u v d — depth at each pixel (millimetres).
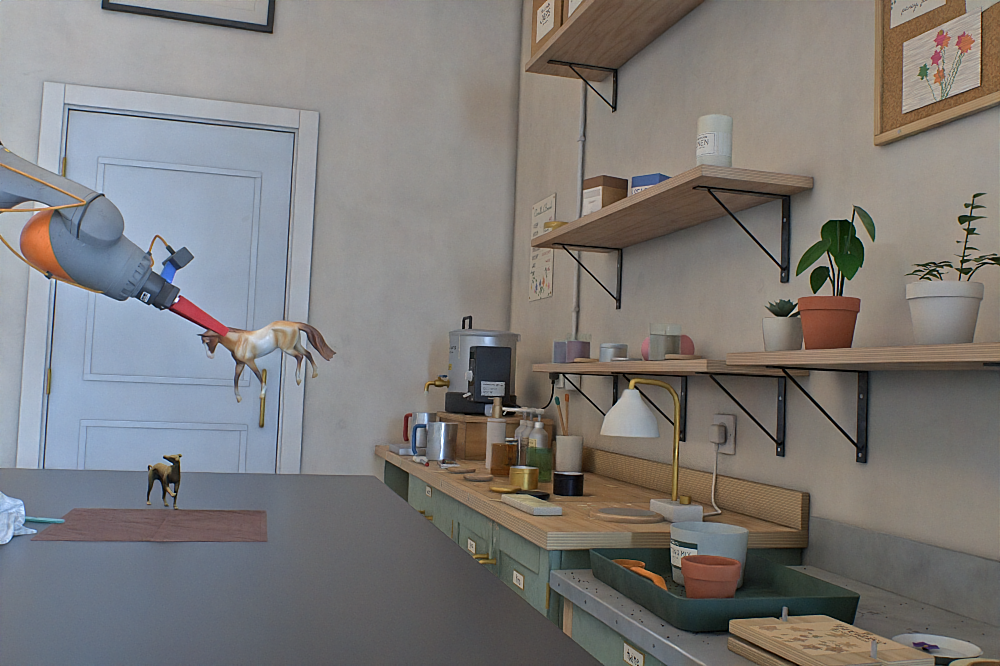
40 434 3249
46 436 3265
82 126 3342
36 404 3245
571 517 1796
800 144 1846
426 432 3196
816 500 1731
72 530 1407
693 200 1959
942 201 1459
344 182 3584
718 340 2118
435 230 3672
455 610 1025
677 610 1208
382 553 1343
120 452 3329
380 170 3624
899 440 1524
